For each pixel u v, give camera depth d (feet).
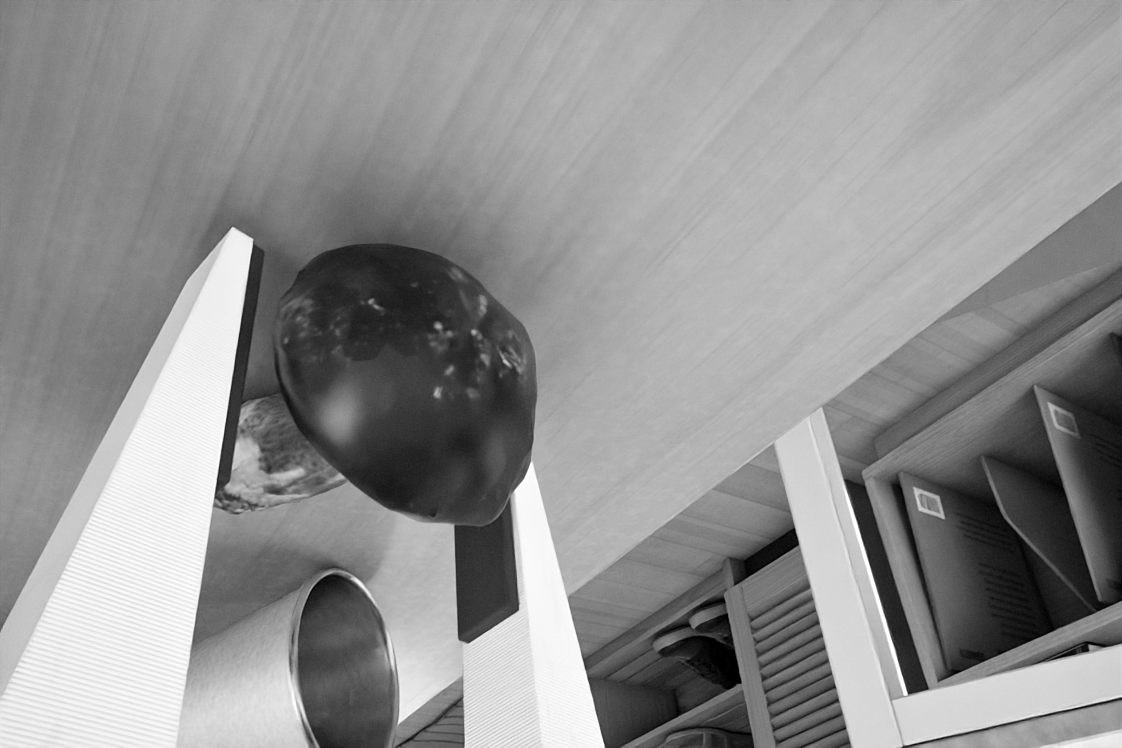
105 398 0.435
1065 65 0.342
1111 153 0.380
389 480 0.305
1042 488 5.328
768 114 0.346
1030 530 4.963
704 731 6.633
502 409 0.321
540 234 0.382
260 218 0.359
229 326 0.317
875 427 5.323
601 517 0.577
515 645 0.354
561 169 0.356
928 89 0.344
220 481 0.285
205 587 0.594
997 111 0.356
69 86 0.306
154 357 0.314
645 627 7.135
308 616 0.615
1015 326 4.702
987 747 1.732
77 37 0.293
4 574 0.554
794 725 5.545
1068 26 0.329
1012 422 4.861
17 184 0.335
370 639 0.623
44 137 0.321
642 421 0.498
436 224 0.371
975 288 0.440
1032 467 5.271
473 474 0.319
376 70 0.314
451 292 0.326
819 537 2.059
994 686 1.780
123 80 0.307
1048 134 0.368
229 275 0.331
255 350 0.419
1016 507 5.006
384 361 0.304
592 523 0.582
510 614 0.361
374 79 0.316
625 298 0.418
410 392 0.304
